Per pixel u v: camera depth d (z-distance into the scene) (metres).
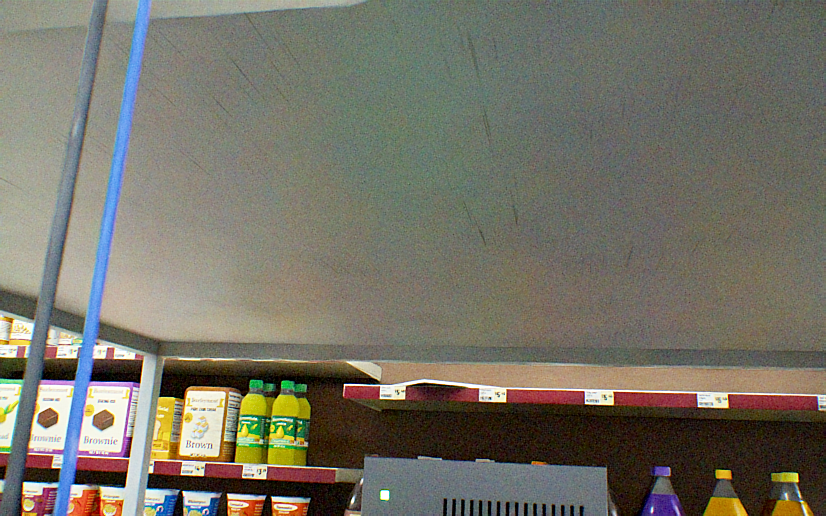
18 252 0.986
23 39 0.475
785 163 0.603
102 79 0.521
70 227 0.866
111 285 1.151
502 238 0.829
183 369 2.137
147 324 1.474
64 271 1.077
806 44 0.440
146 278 1.095
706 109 0.522
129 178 0.704
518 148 0.599
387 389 1.767
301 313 1.294
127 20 0.391
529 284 1.023
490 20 0.432
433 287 1.066
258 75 0.506
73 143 0.265
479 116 0.549
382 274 1.008
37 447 1.958
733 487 1.847
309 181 0.690
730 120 0.536
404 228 0.811
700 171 0.626
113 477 2.222
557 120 0.549
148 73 0.510
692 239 0.801
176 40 0.468
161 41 0.470
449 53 0.468
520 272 0.965
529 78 0.493
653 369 1.964
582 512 0.817
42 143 0.634
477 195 0.705
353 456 2.079
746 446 1.866
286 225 0.821
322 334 1.491
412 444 2.052
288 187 0.708
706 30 0.431
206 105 0.552
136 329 1.538
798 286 0.967
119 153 0.260
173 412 1.904
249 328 1.464
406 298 1.142
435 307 1.195
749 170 0.619
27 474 2.288
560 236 0.813
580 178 0.653
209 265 1.005
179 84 0.523
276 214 0.786
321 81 0.510
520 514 0.829
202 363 1.984
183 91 0.533
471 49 0.462
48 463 1.913
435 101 0.529
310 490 2.080
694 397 1.612
